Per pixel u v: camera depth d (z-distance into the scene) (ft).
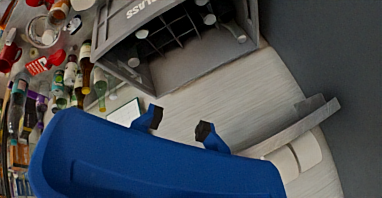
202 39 1.882
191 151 0.377
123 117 2.068
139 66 1.746
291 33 1.137
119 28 1.026
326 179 1.160
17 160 1.927
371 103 0.507
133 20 0.949
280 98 1.602
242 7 1.341
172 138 1.853
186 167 0.334
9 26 0.770
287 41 1.279
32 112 2.893
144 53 1.811
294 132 0.810
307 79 1.231
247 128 1.628
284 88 1.616
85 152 0.245
